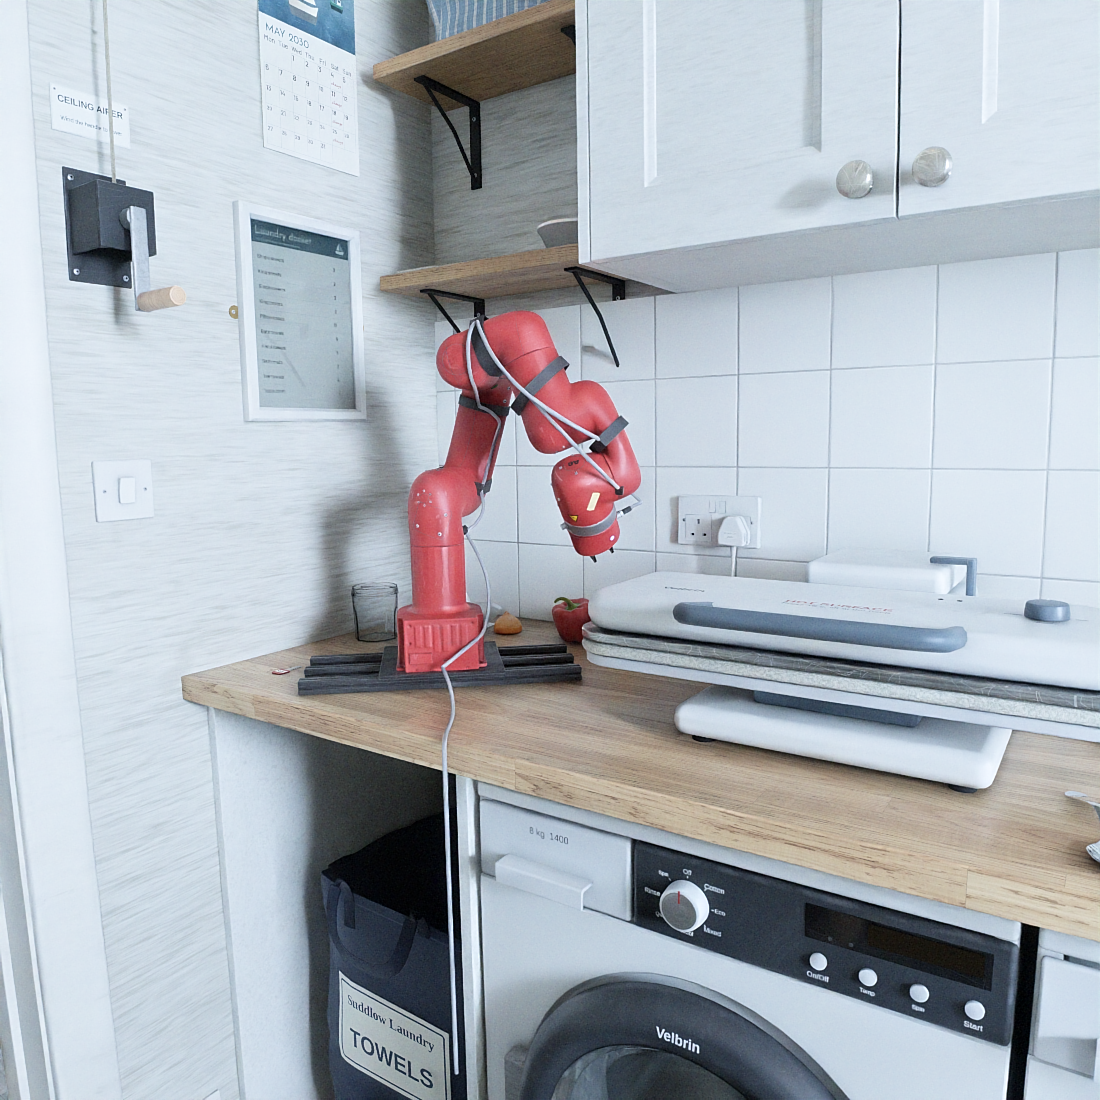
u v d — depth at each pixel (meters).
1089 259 1.093
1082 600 1.143
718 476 1.421
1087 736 0.744
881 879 0.728
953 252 1.116
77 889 1.163
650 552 1.510
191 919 1.339
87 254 1.142
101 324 1.168
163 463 1.258
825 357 1.300
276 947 1.458
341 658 1.322
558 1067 0.969
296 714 1.152
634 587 1.067
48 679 1.121
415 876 1.689
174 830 1.307
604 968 0.970
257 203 1.365
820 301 1.295
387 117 1.587
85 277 1.142
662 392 1.461
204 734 1.343
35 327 1.074
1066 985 0.693
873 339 1.258
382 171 1.586
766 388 1.358
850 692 0.861
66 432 1.138
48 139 1.092
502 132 1.593
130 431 1.213
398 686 1.209
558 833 0.980
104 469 1.176
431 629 1.203
